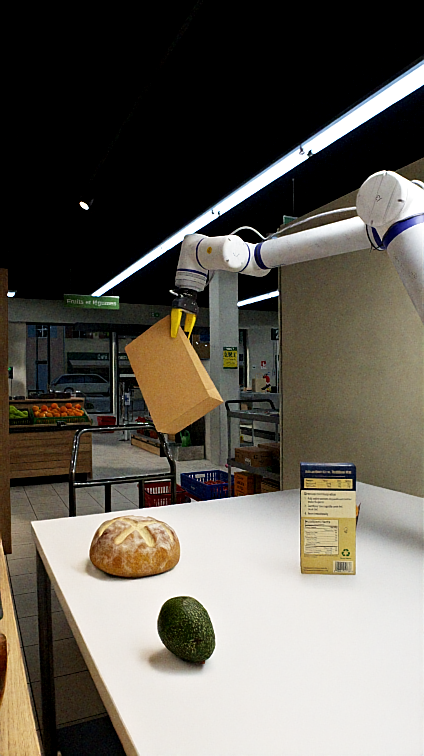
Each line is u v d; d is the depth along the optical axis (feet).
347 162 13.456
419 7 7.518
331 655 2.205
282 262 5.000
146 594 2.880
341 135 11.115
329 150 12.726
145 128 11.500
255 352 44.078
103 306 27.174
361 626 2.463
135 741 1.669
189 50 8.655
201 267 5.221
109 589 2.949
